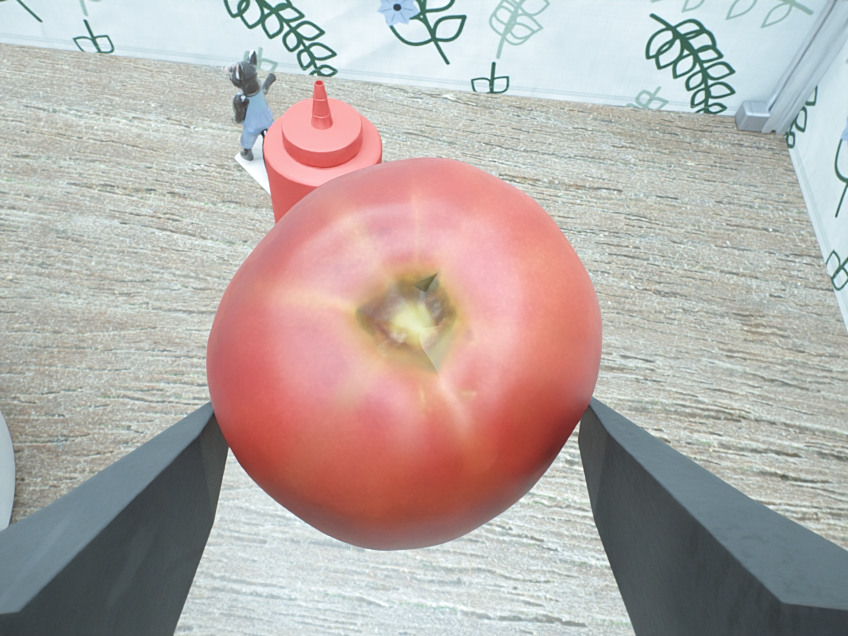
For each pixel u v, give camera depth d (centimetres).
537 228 10.2
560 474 40.9
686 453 42.2
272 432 9.3
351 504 9.5
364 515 9.6
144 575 9.4
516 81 58.3
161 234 48.7
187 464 10.5
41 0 55.2
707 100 58.7
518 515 39.4
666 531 9.4
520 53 56.1
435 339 9.8
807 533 8.3
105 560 8.4
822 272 50.8
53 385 41.9
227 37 56.7
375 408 9.1
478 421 9.5
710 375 45.3
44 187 50.4
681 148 57.2
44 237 47.9
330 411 9.1
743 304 48.7
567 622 36.4
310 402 9.1
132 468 9.8
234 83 46.0
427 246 9.8
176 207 50.2
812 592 7.3
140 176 51.6
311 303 9.5
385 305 9.9
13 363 42.5
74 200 49.9
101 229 48.6
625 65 56.4
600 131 57.7
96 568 8.3
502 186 10.8
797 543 8.1
